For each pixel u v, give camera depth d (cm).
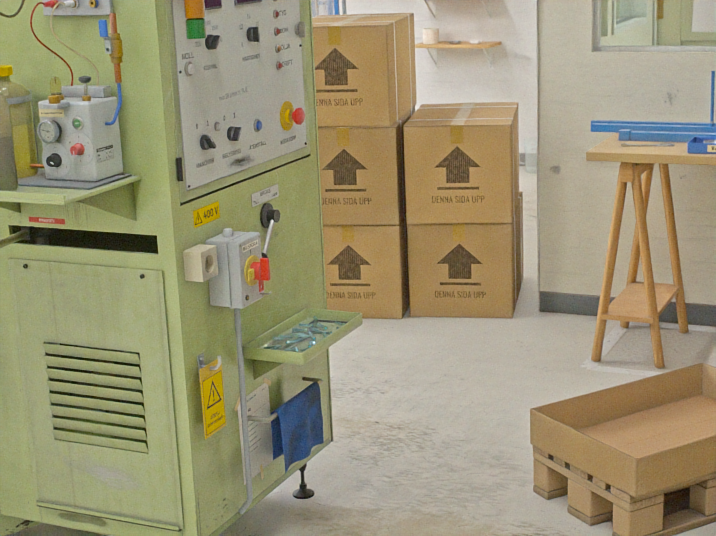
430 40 796.0
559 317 504.0
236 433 308.6
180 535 298.1
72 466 306.1
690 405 366.6
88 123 265.7
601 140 486.2
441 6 805.0
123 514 303.2
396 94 501.0
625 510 317.8
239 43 296.5
